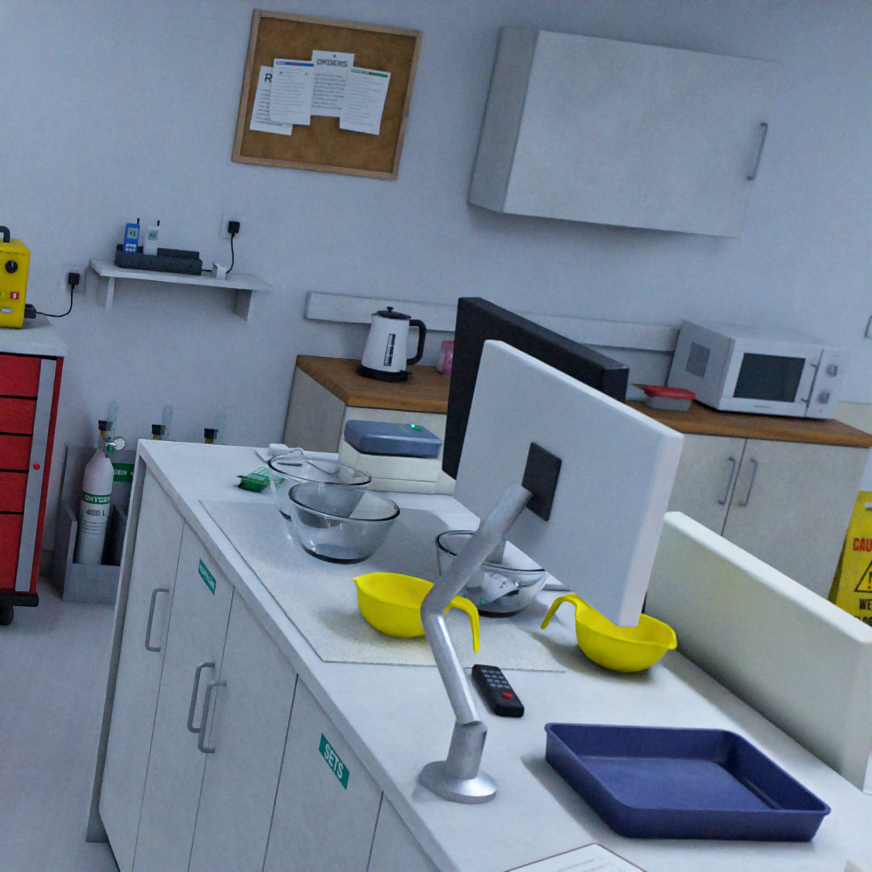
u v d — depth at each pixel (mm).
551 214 5323
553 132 5229
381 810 2172
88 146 5286
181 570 3273
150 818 3402
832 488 5569
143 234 5417
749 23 5545
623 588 1769
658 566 2784
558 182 5290
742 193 5419
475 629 2550
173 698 3275
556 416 1943
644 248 5758
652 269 5791
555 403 1947
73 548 5476
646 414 5395
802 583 5679
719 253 5816
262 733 2694
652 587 2810
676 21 5496
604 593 1808
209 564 3073
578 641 2599
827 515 5602
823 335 6004
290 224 5496
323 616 2648
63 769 4306
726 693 2547
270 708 2661
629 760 2240
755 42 5572
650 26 5486
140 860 3465
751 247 5831
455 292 5686
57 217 5346
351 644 2540
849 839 2091
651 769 2220
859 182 5820
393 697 2361
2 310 4987
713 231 5447
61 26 5142
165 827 3276
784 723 2444
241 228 5461
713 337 5613
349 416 5157
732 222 5448
